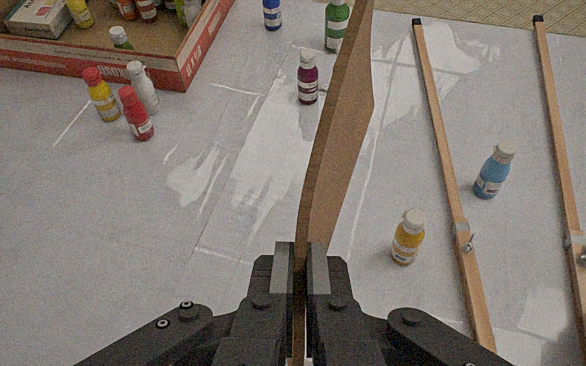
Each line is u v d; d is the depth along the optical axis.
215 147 0.753
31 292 0.617
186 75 0.822
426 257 0.617
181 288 0.608
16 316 0.598
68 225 0.678
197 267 0.626
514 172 0.692
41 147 0.773
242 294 0.600
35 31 0.930
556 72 0.816
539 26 0.869
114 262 0.638
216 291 0.604
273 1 0.875
